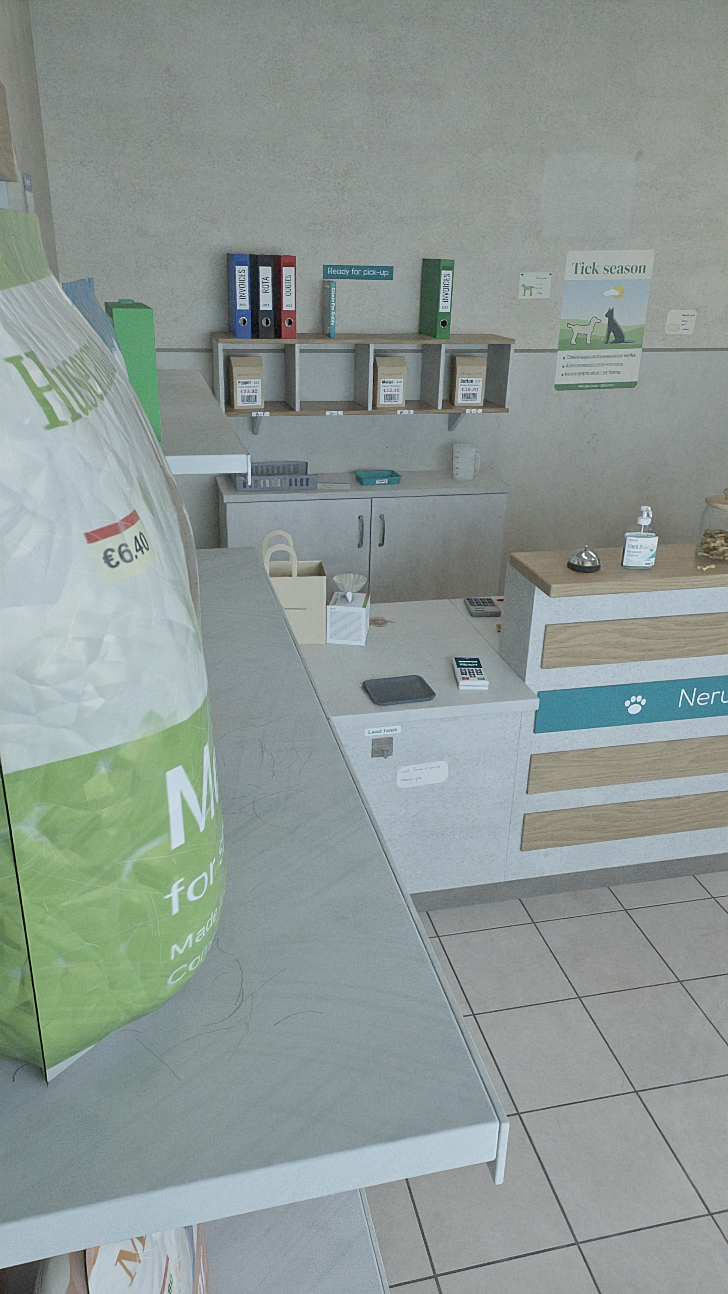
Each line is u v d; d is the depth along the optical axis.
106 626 0.321
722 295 4.275
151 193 3.572
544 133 3.820
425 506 3.977
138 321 1.048
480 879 2.752
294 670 0.756
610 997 2.484
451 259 3.927
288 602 2.652
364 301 3.911
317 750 0.636
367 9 3.506
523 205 3.910
